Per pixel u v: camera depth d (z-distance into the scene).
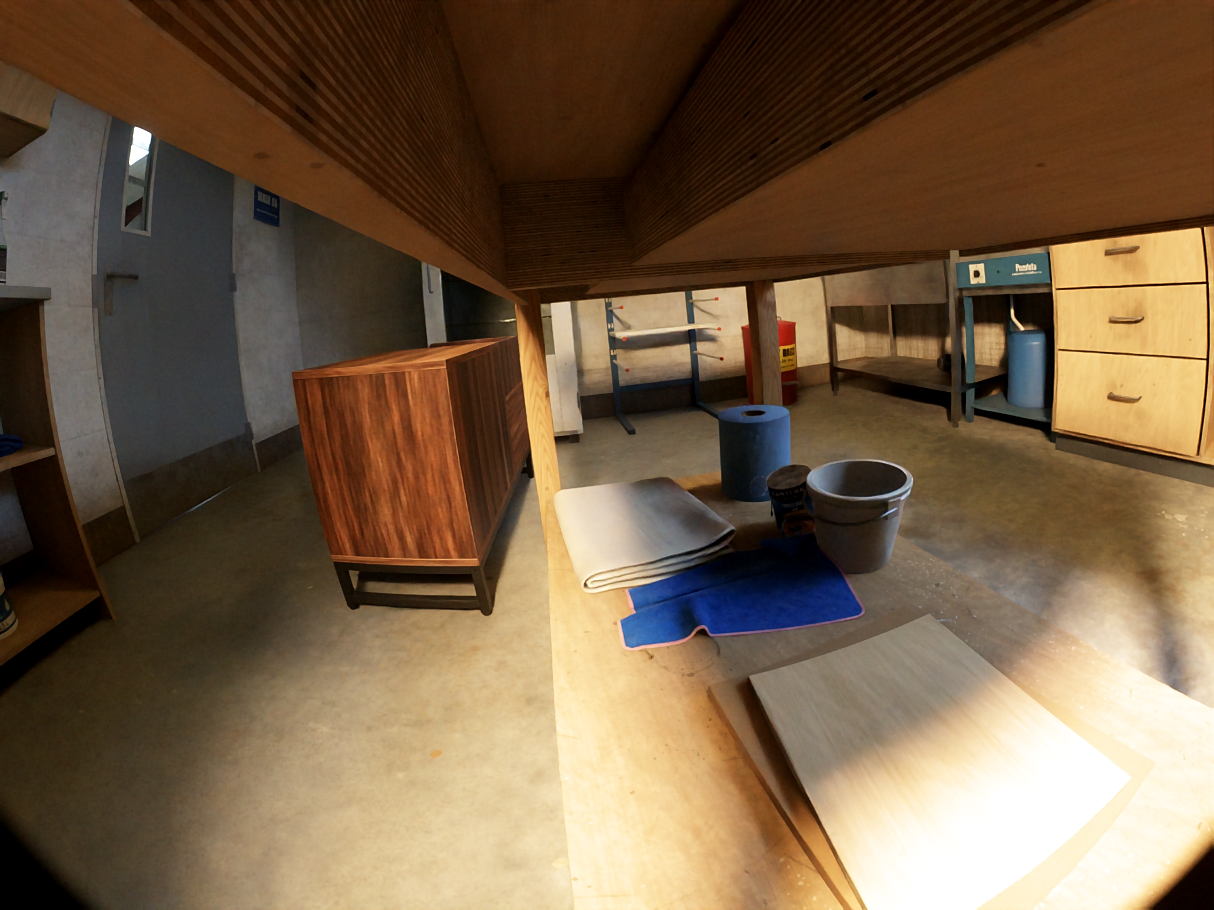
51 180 0.708
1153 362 0.776
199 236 1.626
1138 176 0.118
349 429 0.890
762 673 0.407
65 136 0.737
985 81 0.071
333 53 0.067
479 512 0.992
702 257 0.437
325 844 0.262
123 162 1.070
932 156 0.128
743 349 3.086
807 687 0.368
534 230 0.468
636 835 0.232
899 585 0.540
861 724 0.295
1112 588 0.488
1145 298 0.801
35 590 0.404
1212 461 0.523
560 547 0.831
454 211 0.195
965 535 0.928
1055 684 0.243
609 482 1.780
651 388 2.951
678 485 0.998
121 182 1.074
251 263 2.098
